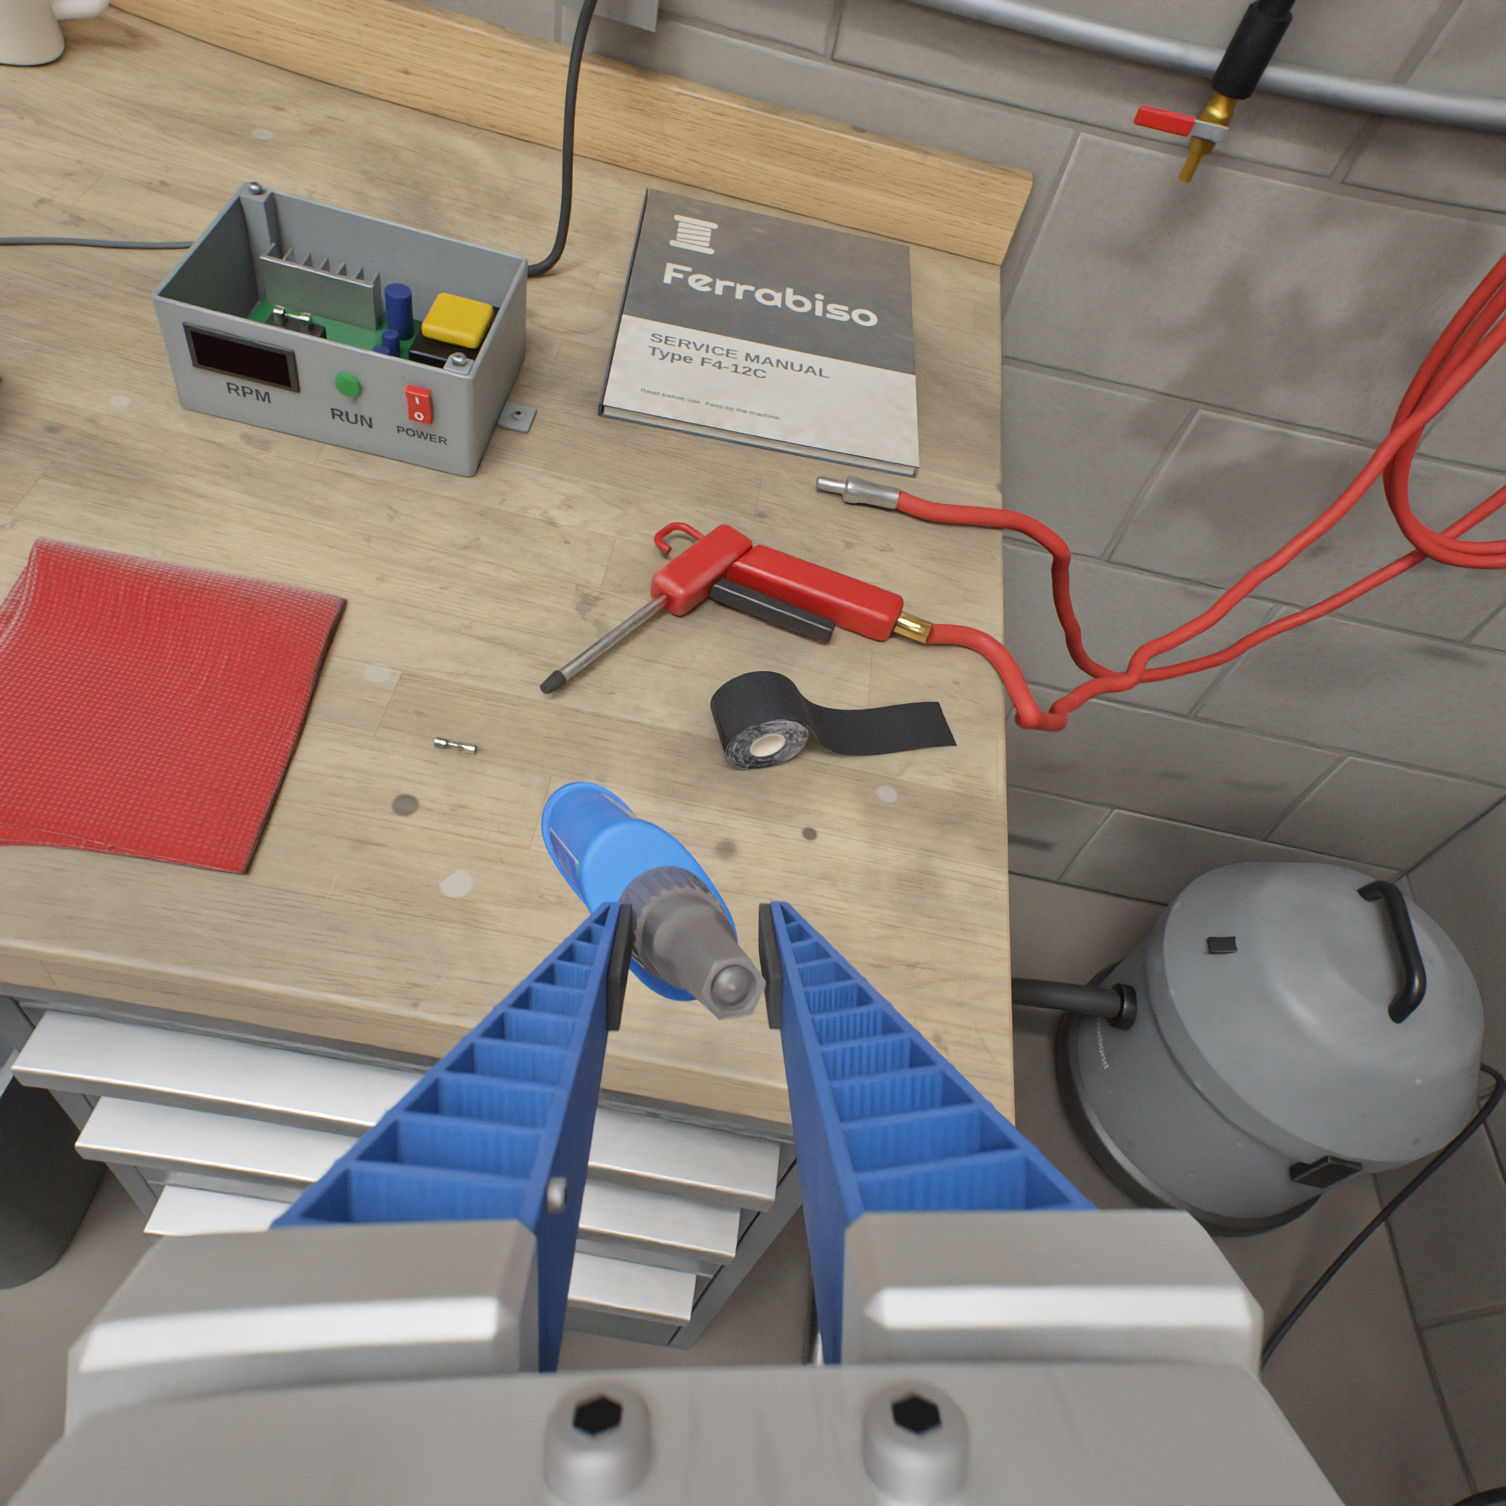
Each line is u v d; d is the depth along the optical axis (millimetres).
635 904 202
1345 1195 1513
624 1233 763
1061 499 1176
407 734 571
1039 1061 1540
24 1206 1061
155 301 624
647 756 591
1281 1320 1401
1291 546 881
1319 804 1506
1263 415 1077
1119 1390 72
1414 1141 1172
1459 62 856
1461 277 964
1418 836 1532
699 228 894
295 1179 746
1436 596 1218
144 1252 1216
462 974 501
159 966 480
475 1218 103
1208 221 947
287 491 655
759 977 170
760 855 568
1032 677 1384
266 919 500
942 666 673
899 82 895
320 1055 667
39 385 666
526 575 652
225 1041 662
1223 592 1248
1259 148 903
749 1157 678
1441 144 893
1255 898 1234
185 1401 71
